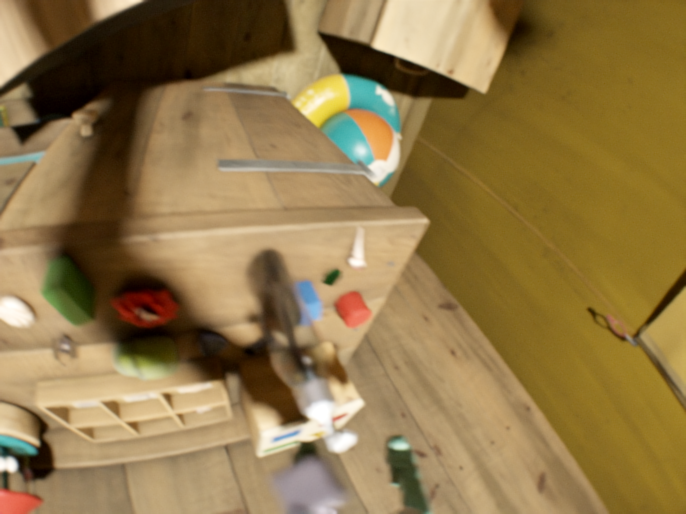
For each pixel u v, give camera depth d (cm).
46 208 19.2
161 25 54.7
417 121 105.4
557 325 66.2
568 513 41.6
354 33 57.6
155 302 23.1
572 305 62.5
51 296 14.9
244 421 46.4
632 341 45.0
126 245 19.4
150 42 56.4
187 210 25.2
